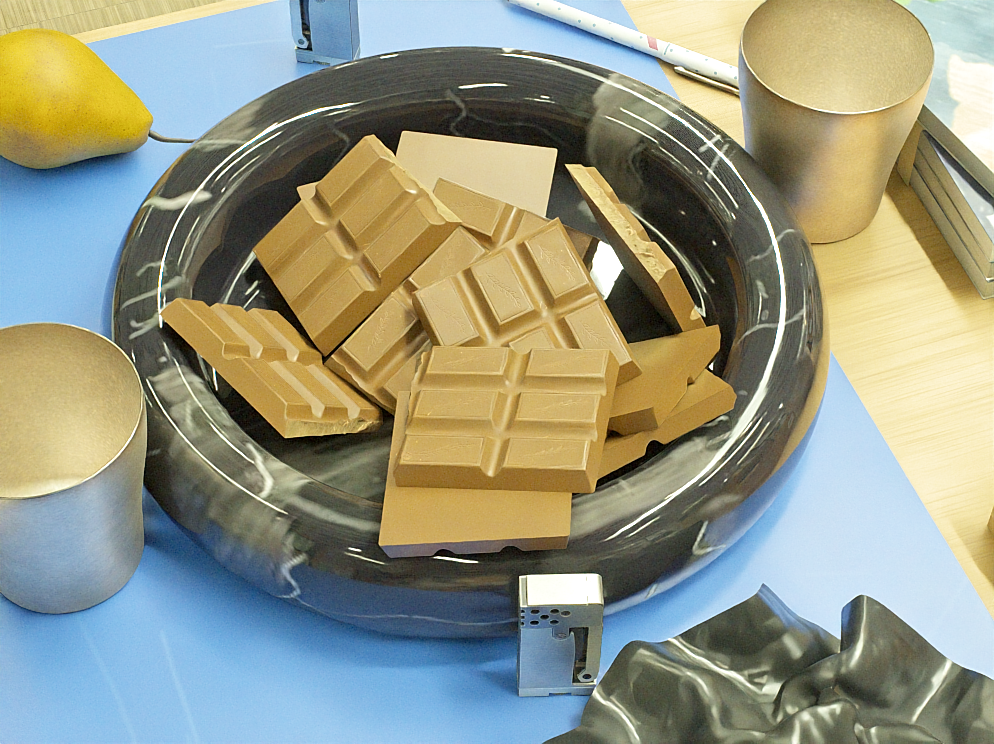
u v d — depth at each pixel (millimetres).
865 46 927
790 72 939
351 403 838
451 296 836
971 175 915
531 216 864
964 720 758
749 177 886
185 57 1009
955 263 931
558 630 752
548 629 751
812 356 831
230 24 1025
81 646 799
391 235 860
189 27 1023
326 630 805
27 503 734
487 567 763
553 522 747
